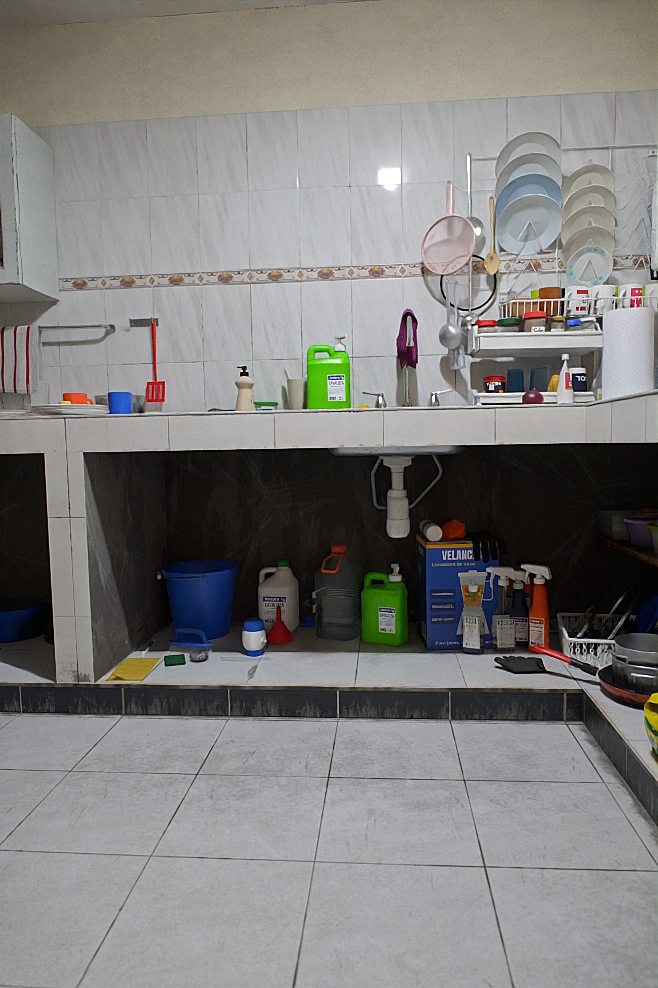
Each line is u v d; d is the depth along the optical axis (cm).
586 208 236.9
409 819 143.0
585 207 236.4
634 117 244.7
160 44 256.4
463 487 260.6
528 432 185.6
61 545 199.3
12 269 237.7
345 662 217.6
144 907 116.9
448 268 245.3
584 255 241.2
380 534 264.7
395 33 249.2
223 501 268.8
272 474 266.3
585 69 244.8
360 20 249.8
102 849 134.1
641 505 255.6
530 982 98.8
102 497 210.0
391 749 176.1
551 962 102.6
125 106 259.4
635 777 150.0
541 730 185.7
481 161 250.4
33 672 213.2
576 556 259.2
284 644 238.6
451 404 258.4
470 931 109.6
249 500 267.9
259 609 255.0
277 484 266.4
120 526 224.0
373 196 254.6
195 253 261.8
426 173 252.3
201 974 101.6
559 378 210.8
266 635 243.4
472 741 179.8
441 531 225.7
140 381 267.6
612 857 128.3
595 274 245.2
